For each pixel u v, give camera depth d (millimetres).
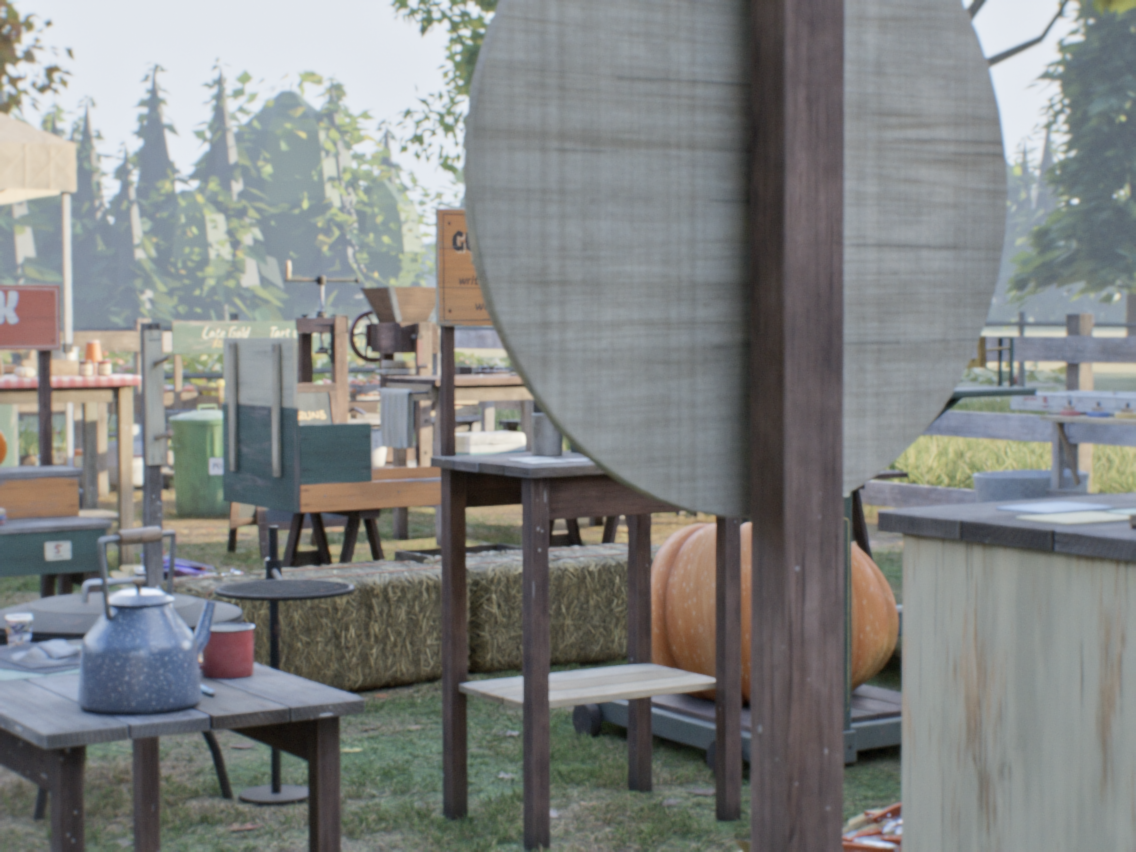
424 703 6446
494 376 11233
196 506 12524
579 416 2189
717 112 2267
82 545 7527
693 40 2247
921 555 2819
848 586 5338
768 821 2261
